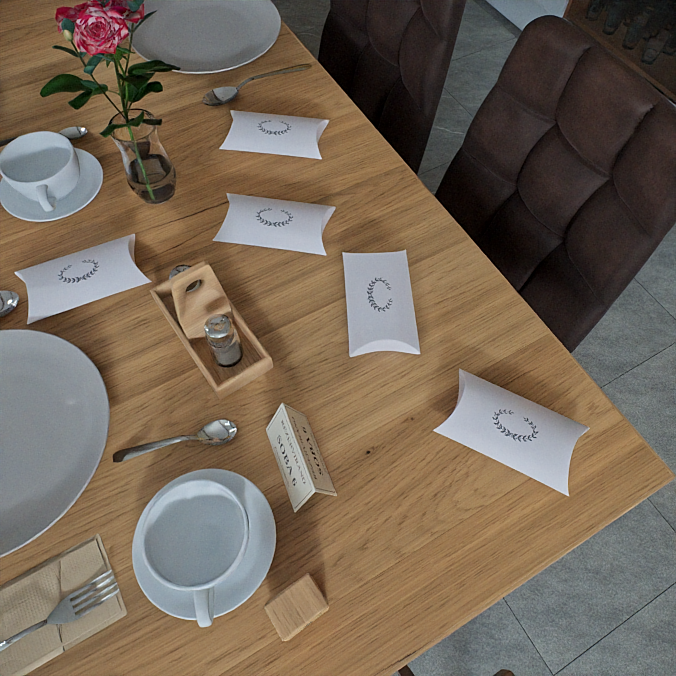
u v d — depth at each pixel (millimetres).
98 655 516
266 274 732
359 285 697
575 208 871
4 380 642
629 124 743
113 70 932
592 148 805
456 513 585
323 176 820
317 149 818
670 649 1180
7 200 767
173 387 650
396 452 616
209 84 918
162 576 497
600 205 827
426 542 570
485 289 726
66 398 632
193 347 670
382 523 579
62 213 758
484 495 595
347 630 530
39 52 952
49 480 586
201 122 873
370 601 542
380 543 569
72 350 646
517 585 552
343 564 559
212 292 614
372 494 593
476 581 553
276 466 606
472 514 585
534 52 825
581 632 1193
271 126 830
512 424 605
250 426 628
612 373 1499
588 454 619
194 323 639
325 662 517
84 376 636
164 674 510
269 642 524
